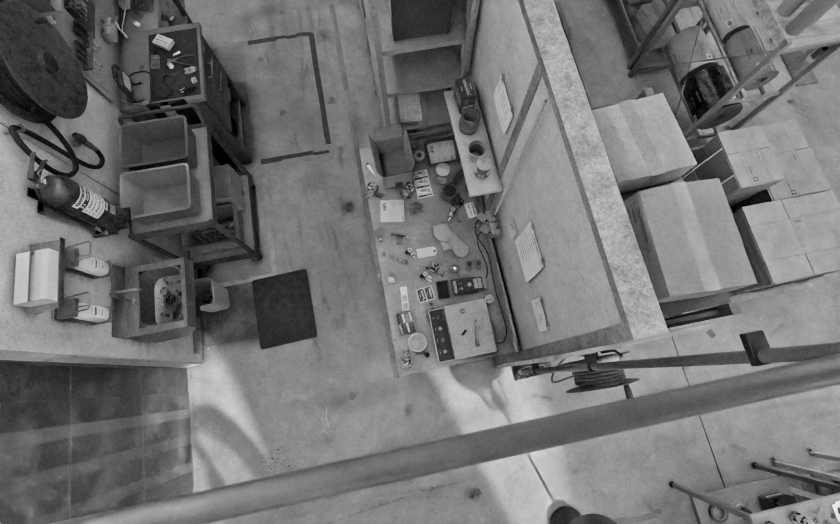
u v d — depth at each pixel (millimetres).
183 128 2633
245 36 3978
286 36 3981
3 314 1699
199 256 3175
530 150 1623
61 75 2018
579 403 3123
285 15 4046
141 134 2610
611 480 2987
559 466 3009
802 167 3108
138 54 2865
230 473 2982
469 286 2440
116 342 2312
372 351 3213
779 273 2850
